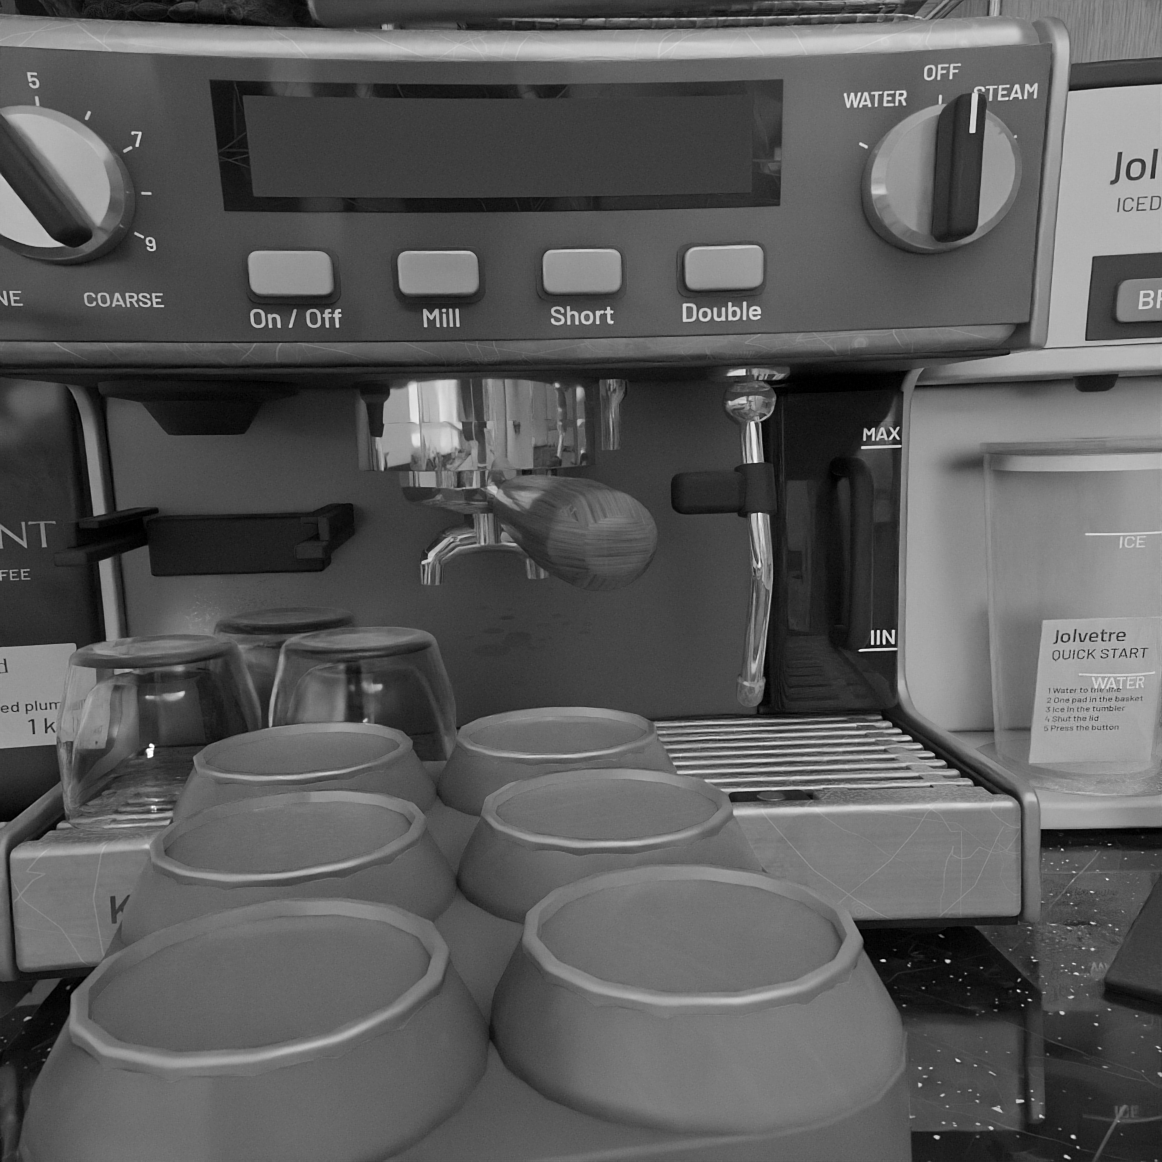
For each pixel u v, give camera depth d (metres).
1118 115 0.496
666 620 0.542
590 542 0.332
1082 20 0.778
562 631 0.539
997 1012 0.395
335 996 0.186
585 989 0.183
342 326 0.385
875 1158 0.183
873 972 0.198
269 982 0.192
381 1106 0.171
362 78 0.374
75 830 0.417
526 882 0.244
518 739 0.330
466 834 0.296
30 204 0.349
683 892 0.221
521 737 0.332
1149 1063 0.367
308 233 0.380
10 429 0.576
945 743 0.487
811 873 0.415
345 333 0.385
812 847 0.413
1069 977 0.418
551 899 0.214
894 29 0.386
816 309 0.394
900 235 0.382
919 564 0.643
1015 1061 0.367
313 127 0.374
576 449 0.445
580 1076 0.180
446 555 0.471
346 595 0.530
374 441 0.444
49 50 0.368
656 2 0.096
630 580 0.344
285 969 0.196
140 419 0.512
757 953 0.196
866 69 0.383
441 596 0.533
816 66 0.382
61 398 0.583
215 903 0.231
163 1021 0.181
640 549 0.336
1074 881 0.500
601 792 0.281
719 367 0.407
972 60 0.385
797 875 0.415
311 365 0.393
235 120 0.373
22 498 0.581
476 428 0.426
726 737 0.514
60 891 0.398
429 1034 0.180
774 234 0.389
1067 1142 0.330
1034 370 0.514
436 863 0.254
